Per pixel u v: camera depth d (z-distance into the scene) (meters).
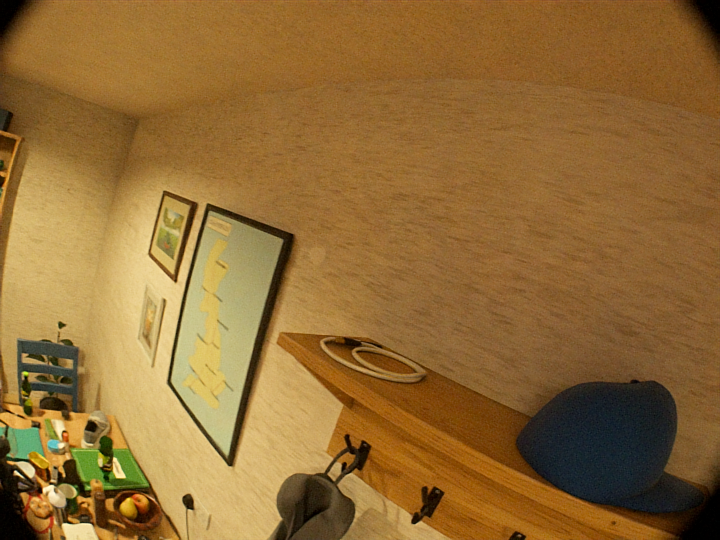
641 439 0.241
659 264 0.392
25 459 0.881
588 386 0.326
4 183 1.565
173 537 0.996
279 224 0.900
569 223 0.489
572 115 0.502
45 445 1.045
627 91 0.429
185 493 1.030
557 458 0.283
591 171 0.475
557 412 0.322
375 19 0.534
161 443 1.178
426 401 0.432
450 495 0.499
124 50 0.893
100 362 1.893
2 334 1.732
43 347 1.473
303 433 0.736
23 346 1.362
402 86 0.735
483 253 0.571
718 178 0.334
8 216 1.660
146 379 1.321
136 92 1.440
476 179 0.598
